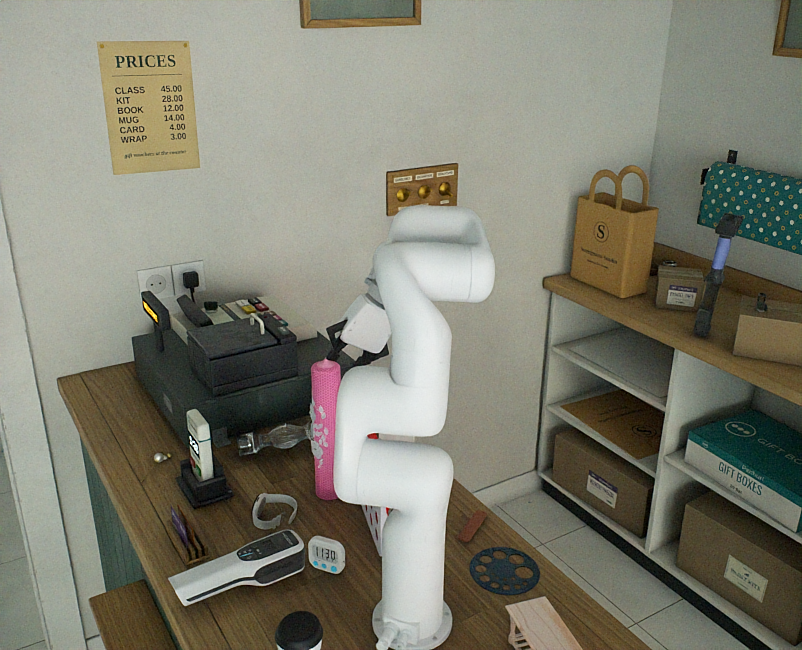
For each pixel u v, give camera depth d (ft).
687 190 9.200
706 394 8.407
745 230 8.019
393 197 7.766
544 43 8.156
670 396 8.126
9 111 5.871
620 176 8.816
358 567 4.587
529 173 8.635
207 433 5.008
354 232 7.729
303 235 7.451
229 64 6.576
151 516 5.010
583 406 9.830
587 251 8.931
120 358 6.939
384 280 3.655
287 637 3.647
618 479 9.140
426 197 7.954
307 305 7.731
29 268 6.308
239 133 6.810
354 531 4.879
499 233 8.702
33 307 6.423
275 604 4.321
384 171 7.675
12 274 6.202
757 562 7.787
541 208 8.899
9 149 5.954
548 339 9.570
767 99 8.150
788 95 7.951
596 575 9.049
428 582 3.933
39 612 7.782
